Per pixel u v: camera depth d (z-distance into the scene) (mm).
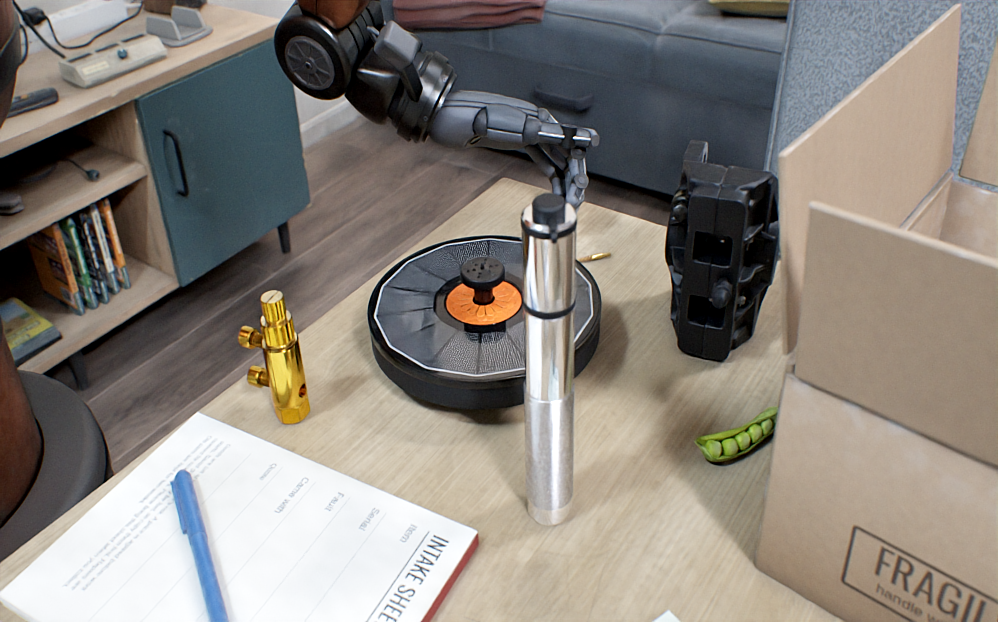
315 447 545
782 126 1133
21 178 1797
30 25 1815
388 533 477
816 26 1062
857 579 411
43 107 1650
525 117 679
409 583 450
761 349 595
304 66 675
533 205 401
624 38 2166
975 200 517
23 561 487
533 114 694
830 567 420
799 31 1080
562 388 440
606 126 2303
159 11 2060
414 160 2643
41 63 1845
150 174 1816
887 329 342
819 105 1086
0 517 652
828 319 360
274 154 2058
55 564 473
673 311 619
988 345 316
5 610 461
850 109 396
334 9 639
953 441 349
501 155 2636
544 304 415
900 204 467
